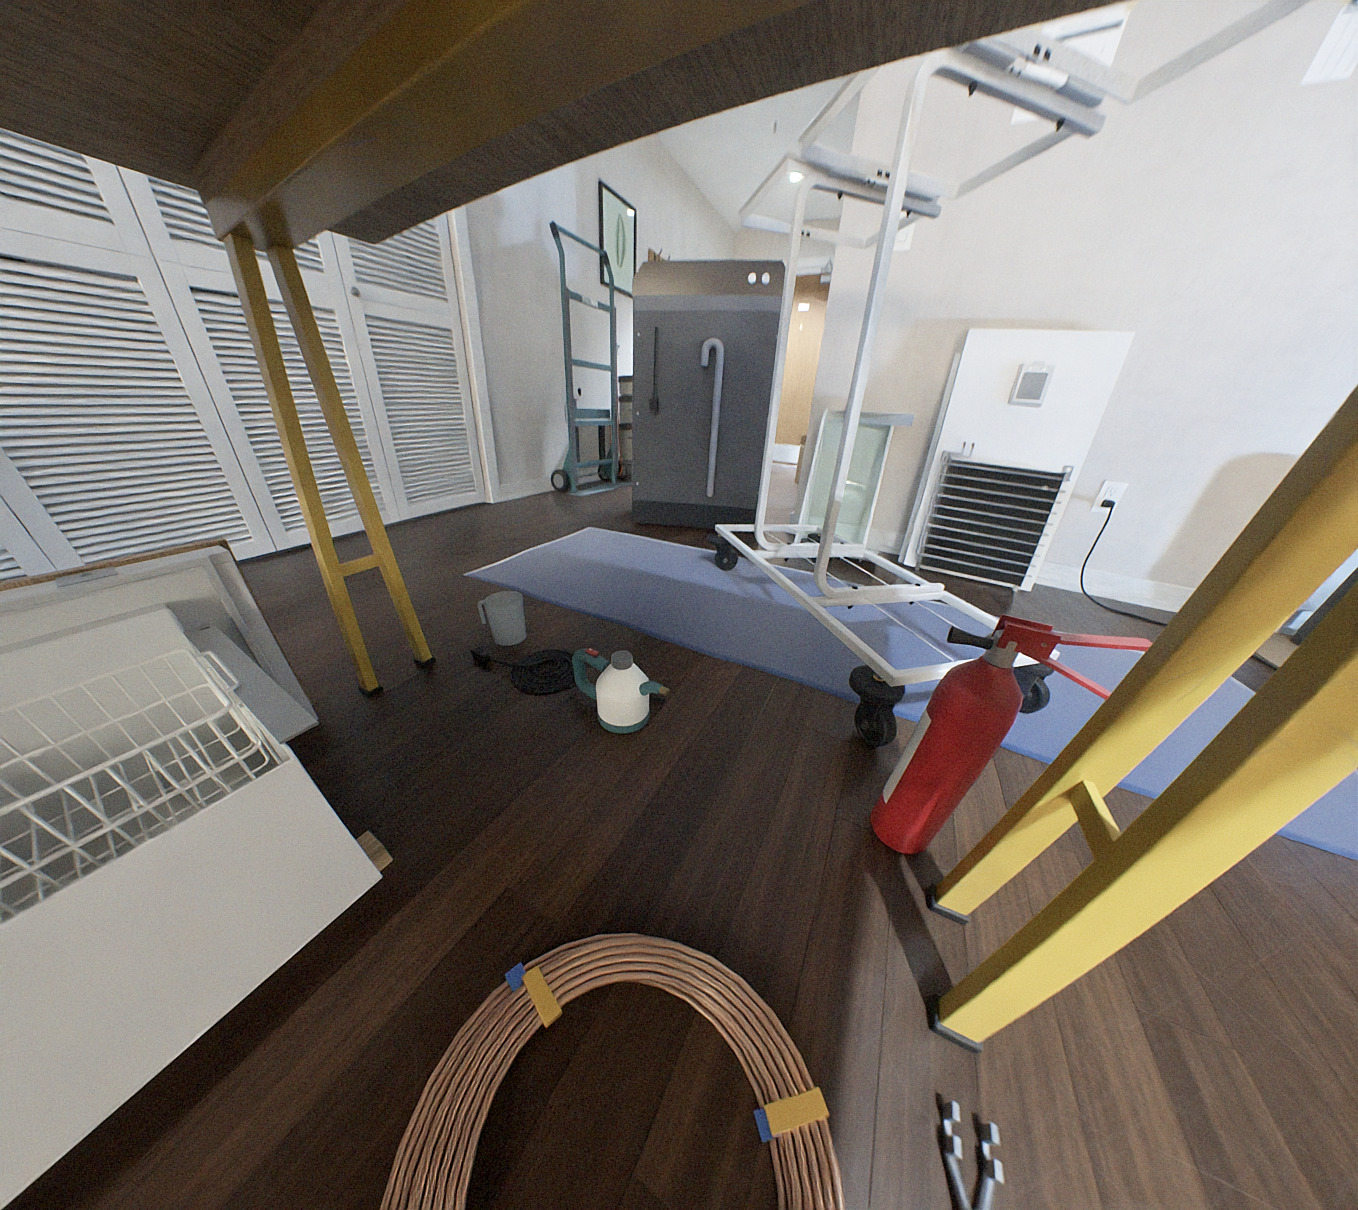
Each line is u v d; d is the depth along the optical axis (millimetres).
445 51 198
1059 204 986
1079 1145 249
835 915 410
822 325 3829
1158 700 220
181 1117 244
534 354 2191
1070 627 1078
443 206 486
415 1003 324
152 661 413
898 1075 290
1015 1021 318
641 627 984
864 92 1069
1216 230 865
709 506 1723
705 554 1495
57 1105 197
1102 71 430
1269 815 153
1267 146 772
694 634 962
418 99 228
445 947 367
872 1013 329
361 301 1410
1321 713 133
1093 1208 222
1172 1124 254
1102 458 1183
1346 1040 287
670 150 2593
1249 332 909
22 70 248
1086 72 428
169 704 394
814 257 3582
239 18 228
